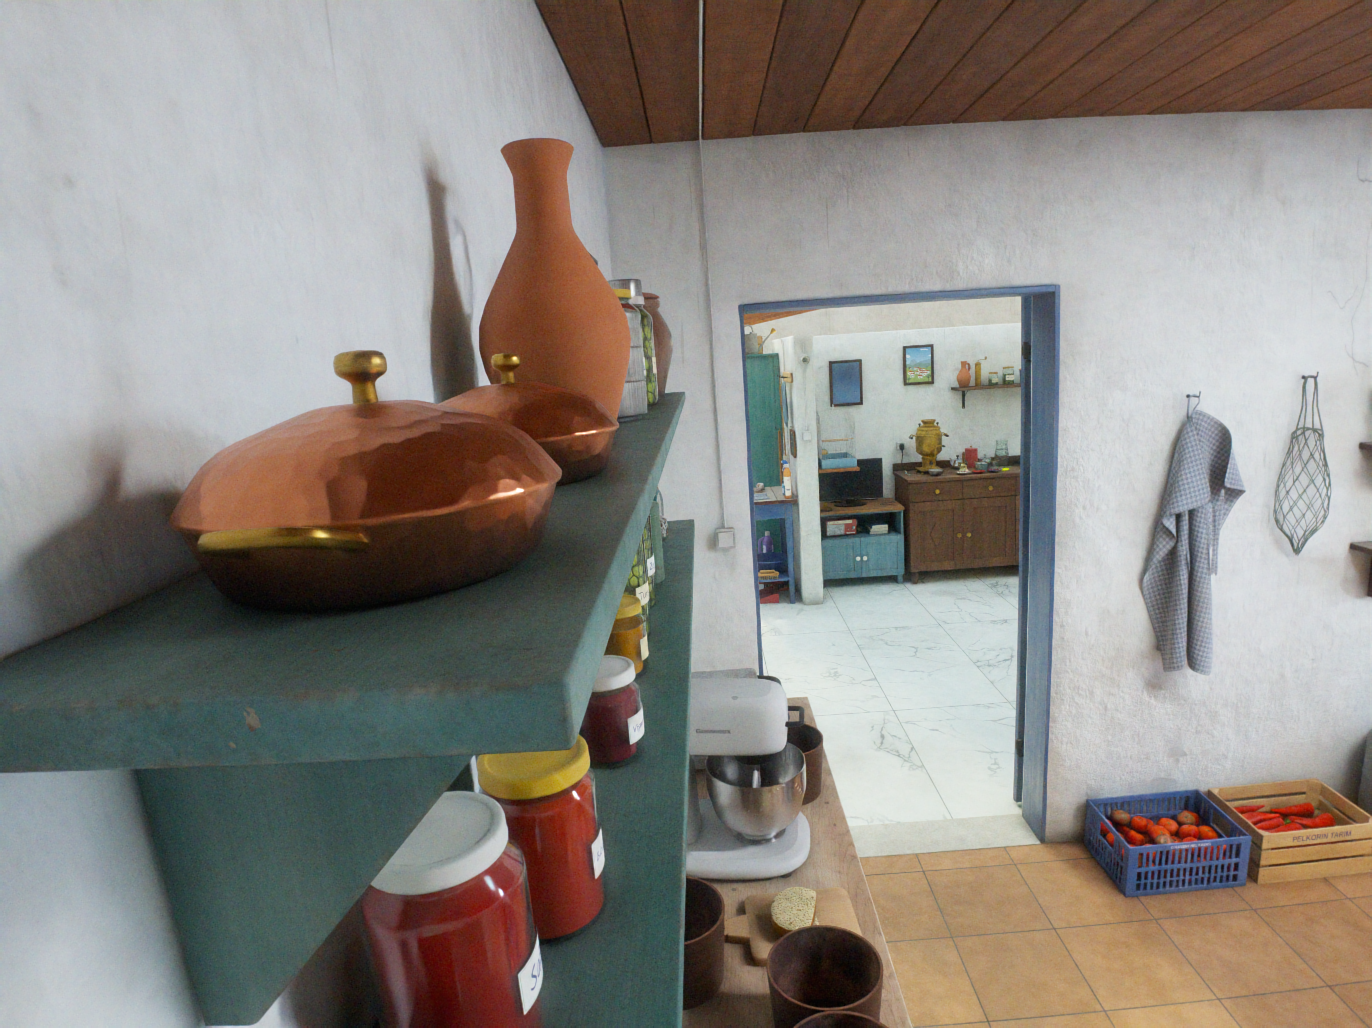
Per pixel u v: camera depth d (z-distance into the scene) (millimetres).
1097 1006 2084
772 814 1455
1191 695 2692
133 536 330
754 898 1389
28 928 260
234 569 280
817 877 1459
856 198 2370
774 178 2361
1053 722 2713
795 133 2334
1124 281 2413
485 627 259
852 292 2427
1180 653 2521
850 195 2369
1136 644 2654
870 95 2014
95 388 313
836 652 4781
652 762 832
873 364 6100
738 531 2582
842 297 2441
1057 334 2447
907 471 6171
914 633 4996
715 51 1650
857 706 4038
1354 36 1694
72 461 298
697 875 1466
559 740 215
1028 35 1653
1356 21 1602
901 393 6143
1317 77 1992
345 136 570
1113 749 2734
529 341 724
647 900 615
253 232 440
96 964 289
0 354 267
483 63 989
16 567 269
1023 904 2511
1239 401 2487
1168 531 2524
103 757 217
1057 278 2414
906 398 6151
